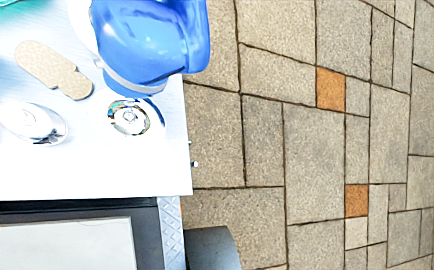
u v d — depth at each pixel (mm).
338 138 2147
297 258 2050
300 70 1867
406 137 2670
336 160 2163
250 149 1722
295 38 1815
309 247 2106
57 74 509
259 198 1801
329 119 2070
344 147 2197
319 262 2187
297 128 1910
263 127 1756
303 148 1961
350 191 2299
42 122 470
